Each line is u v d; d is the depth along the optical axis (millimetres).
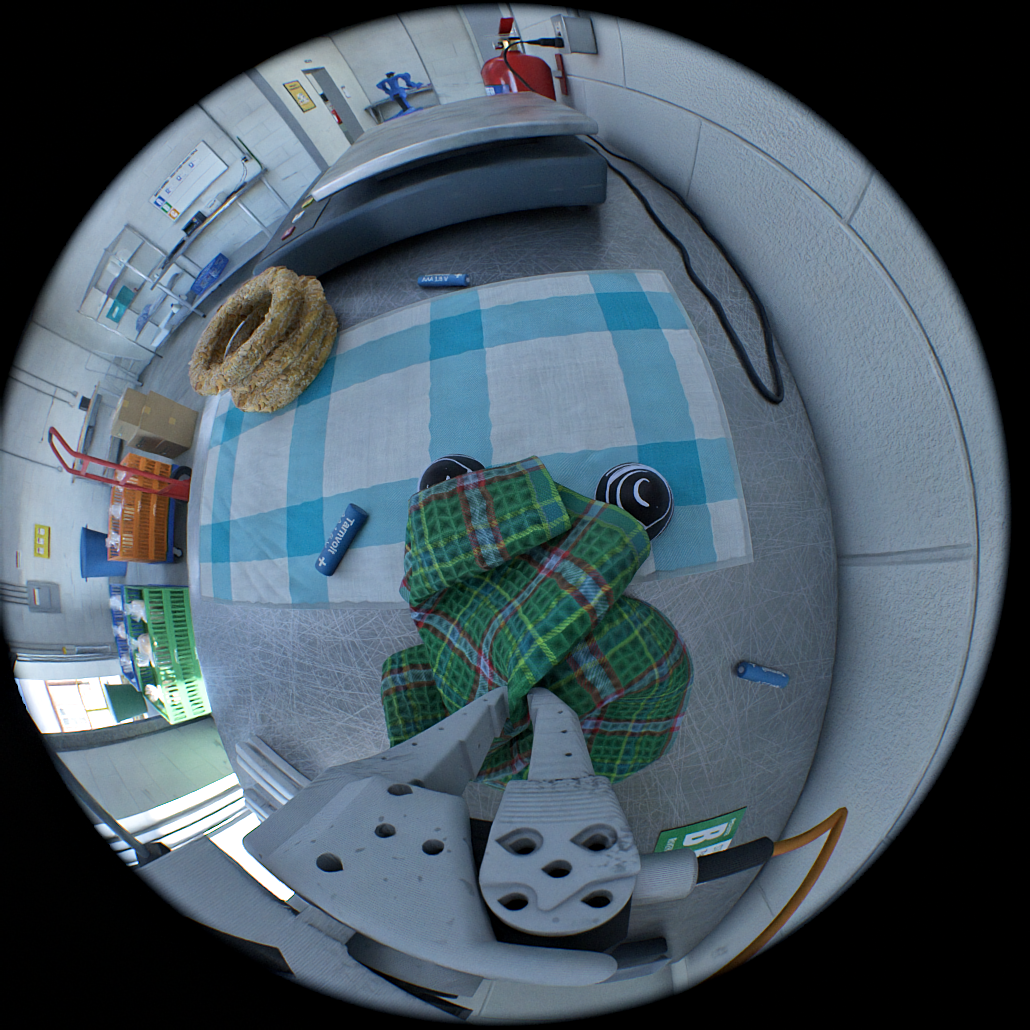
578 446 179
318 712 188
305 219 187
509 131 117
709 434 165
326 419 216
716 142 85
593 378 183
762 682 131
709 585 156
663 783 140
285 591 204
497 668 121
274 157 901
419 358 207
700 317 176
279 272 158
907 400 58
